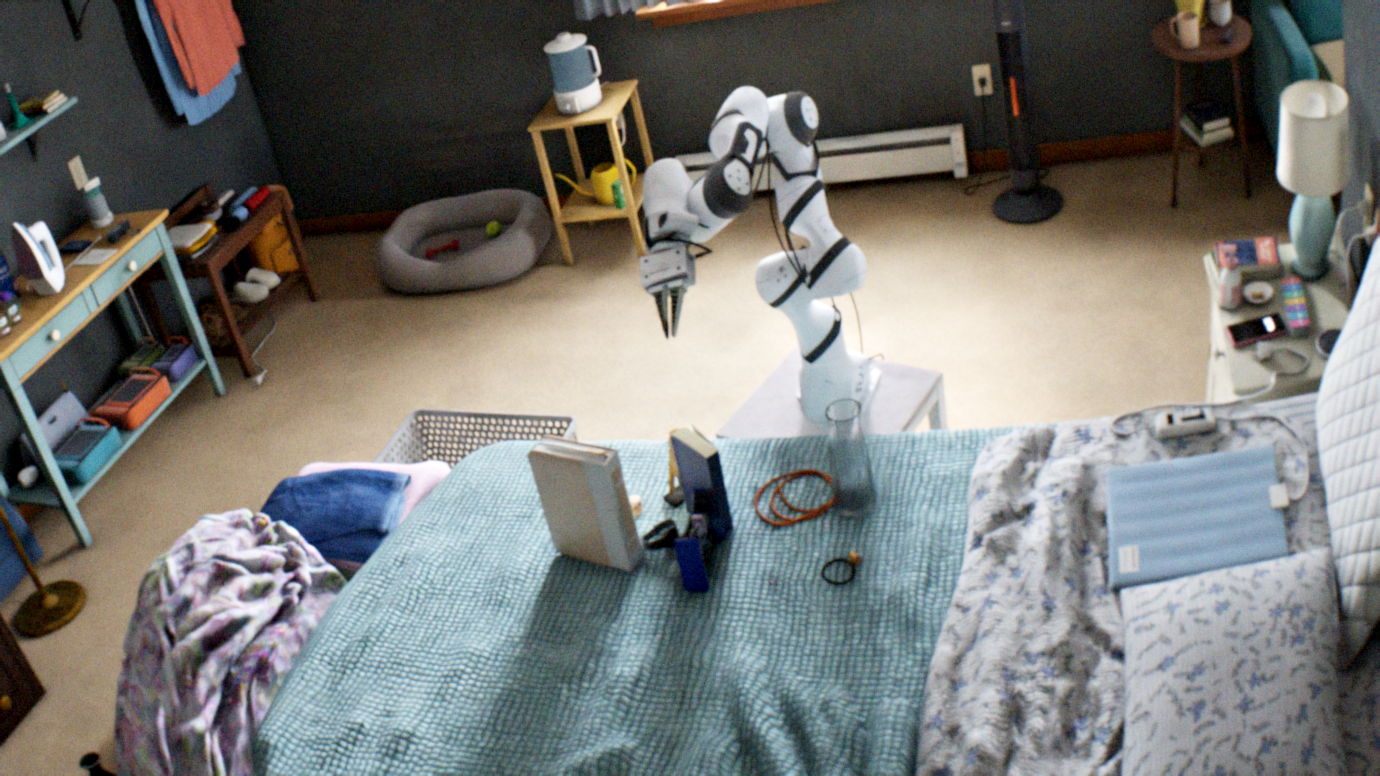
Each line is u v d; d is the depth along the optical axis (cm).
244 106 566.3
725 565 207.8
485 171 536.9
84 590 373.0
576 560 222.6
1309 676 109.0
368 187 568.1
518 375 418.9
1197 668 124.7
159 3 487.5
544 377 412.5
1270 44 326.9
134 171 496.0
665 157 496.5
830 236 255.7
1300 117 198.5
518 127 520.5
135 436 425.8
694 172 484.4
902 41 433.6
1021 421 306.5
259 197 501.5
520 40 502.9
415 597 226.7
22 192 440.1
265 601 232.3
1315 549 142.7
